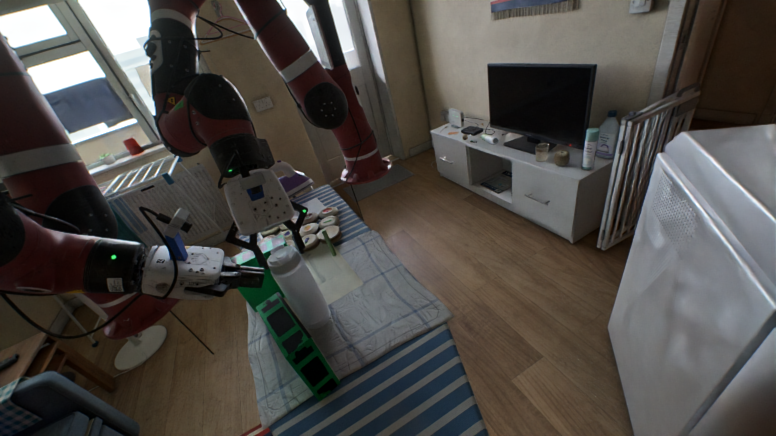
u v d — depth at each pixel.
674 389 0.766
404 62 2.966
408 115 3.229
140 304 0.771
